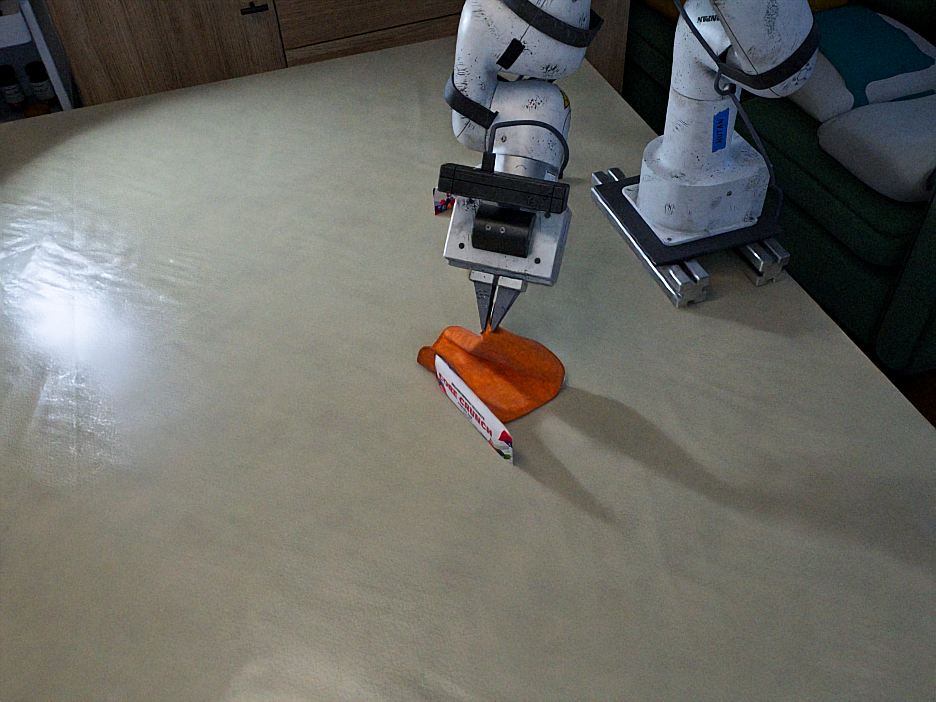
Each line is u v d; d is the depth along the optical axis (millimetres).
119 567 827
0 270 1160
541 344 961
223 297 1100
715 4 767
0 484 904
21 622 791
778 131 1855
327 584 805
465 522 846
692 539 821
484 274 903
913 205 1640
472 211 893
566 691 724
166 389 991
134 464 915
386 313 1065
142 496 885
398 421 941
